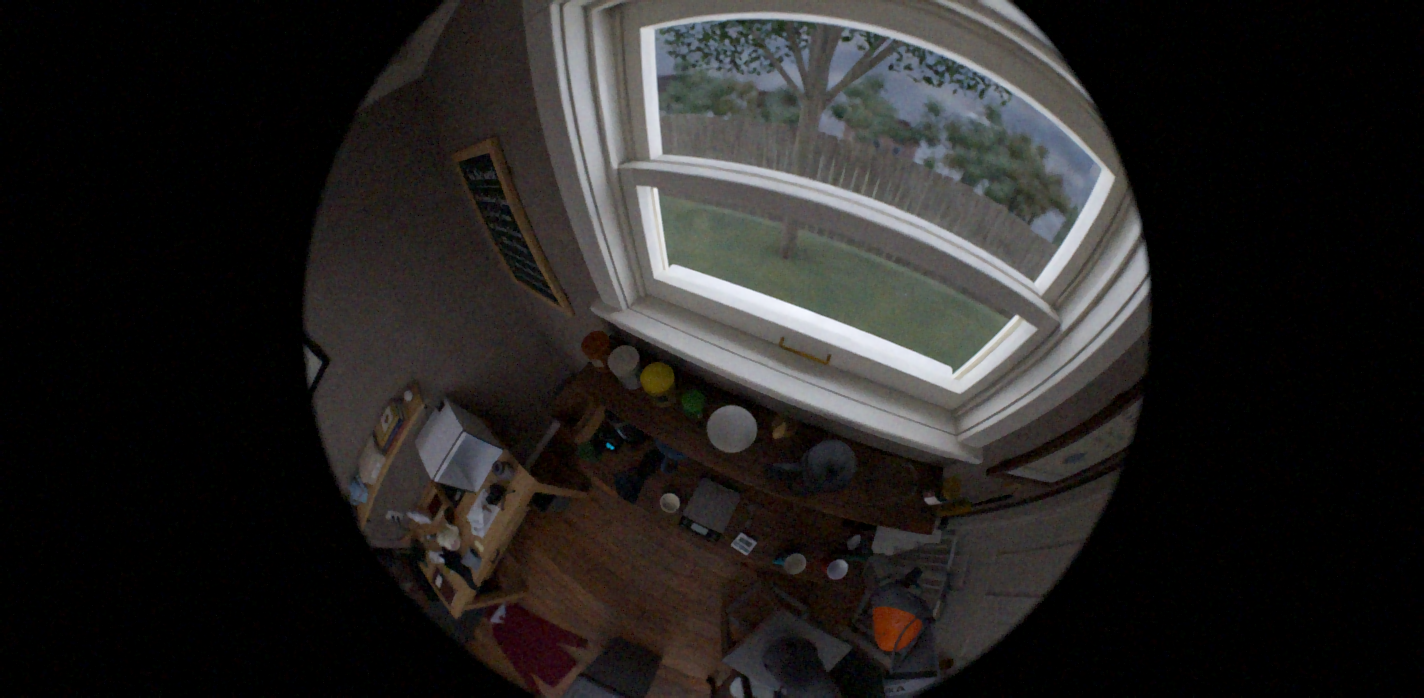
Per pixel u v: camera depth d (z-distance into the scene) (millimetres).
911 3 92
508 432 1294
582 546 1213
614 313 582
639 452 971
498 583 802
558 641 623
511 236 628
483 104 289
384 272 435
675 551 1284
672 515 814
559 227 490
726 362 511
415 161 413
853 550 700
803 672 296
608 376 691
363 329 364
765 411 646
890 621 264
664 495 833
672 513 819
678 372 712
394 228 432
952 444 379
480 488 800
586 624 798
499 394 1193
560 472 1549
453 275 779
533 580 931
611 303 584
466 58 193
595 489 1511
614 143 358
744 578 1171
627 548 1261
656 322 569
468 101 290
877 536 930
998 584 301
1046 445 252
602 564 1152
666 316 581
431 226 600
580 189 352
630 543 1288
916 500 463
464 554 511
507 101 273
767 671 396
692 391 609
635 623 881
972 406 369
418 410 575
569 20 156
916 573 379
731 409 609
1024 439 290
